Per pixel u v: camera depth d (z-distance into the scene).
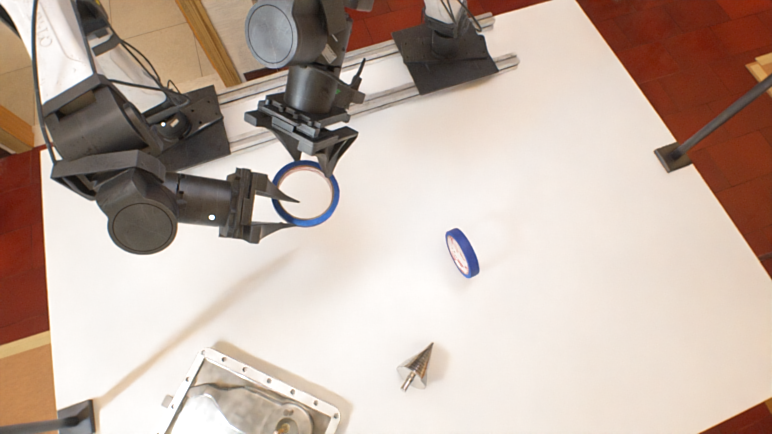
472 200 0.844
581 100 0.931
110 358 0.738
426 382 0.691
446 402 0.707
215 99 0.897
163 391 0.717
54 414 1.367
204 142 0.858
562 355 0.733
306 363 0.733
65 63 0.384
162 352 0.741
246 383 0.708
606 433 0.686
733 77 1.855
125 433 0.693
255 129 0.911
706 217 0.825
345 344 0.744
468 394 0.712
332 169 0.547
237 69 1.759
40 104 0.364
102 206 0.341
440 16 0.753
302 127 0.435
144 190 0.364
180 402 0.692
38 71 0.383
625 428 0.689
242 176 0.443
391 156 0.883
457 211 0.835
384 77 0.959
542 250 0.804
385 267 0.795
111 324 0.760
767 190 1.647
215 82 1.867
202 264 0.800
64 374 0.728
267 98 0.447
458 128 0.906
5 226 1.622
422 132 0.903
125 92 0.653
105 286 0.786
